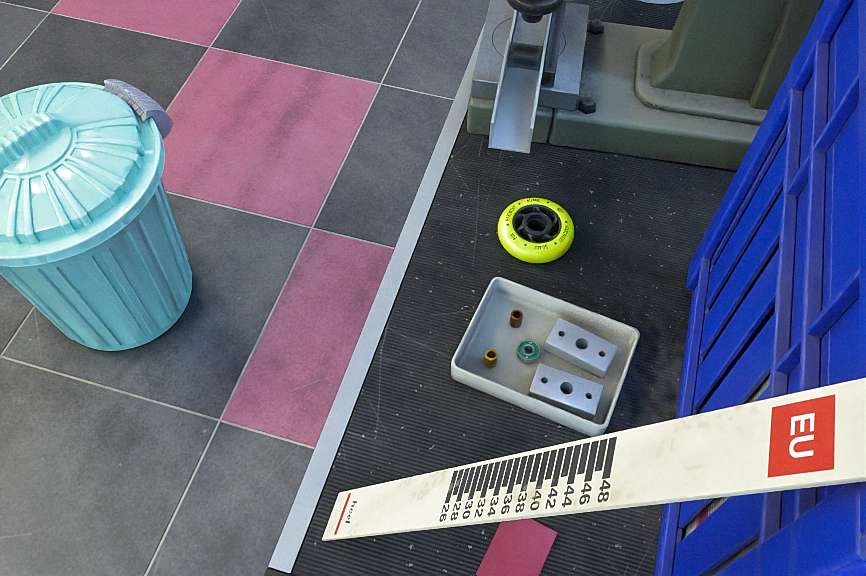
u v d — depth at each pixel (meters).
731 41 0.780
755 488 0.311
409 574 0.624
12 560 1.376
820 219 0.427
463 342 0.708
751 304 0.537
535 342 0.728
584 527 0.645
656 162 0.865
